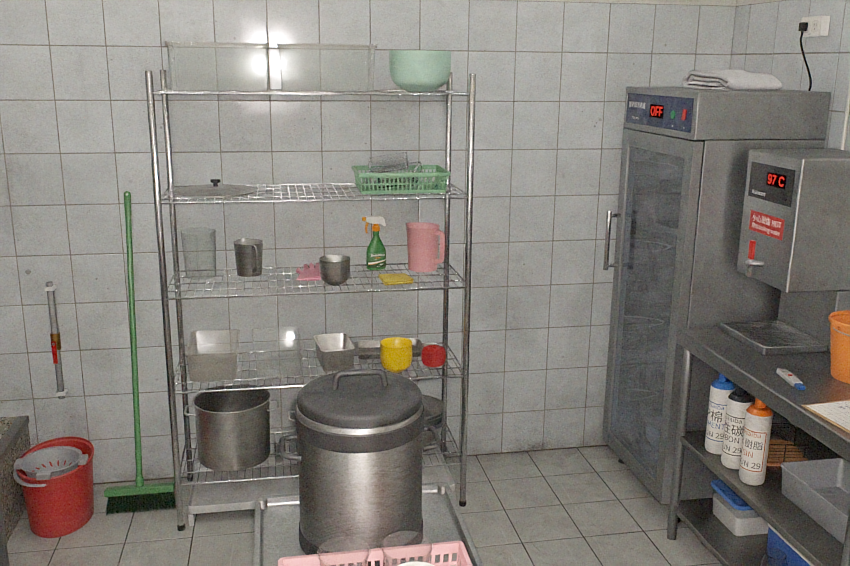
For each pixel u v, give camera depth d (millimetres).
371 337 3686
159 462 3651
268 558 1649
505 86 3517
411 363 3451
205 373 3589
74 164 3281
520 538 3237
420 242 3395
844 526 2404
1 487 3120
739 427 2819
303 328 3619
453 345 3767
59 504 3170
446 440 3879
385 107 3447
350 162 3477
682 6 3570
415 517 1658
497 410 3889
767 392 2504
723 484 3110
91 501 3339
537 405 3920
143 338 3502
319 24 3320
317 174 3464
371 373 1637
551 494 3570
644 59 3598
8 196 3267
